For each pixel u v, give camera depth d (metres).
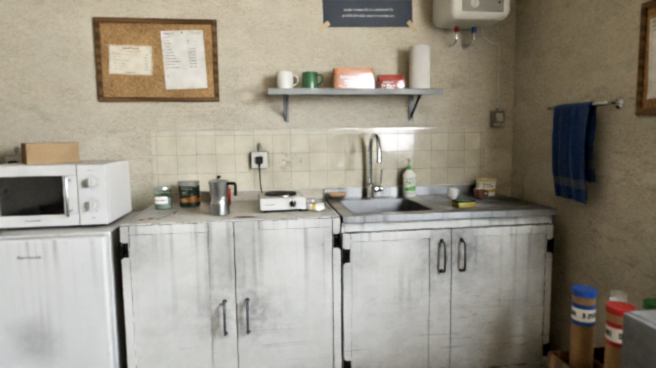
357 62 2.489
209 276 1.889
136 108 2.347
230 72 2.397
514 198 2.414
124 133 2.351
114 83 2.312
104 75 2.301
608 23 1.908
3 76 2.243
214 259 1.880
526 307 2.140
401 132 2.554
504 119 2.598
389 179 2.571
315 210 2.093
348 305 2.005
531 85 2.461
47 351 1.785
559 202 2.255
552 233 2.115
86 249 1.768
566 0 2.163
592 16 1.998
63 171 1.882
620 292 1.784
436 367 2.097
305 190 2.517
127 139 2.356
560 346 2.277
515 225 2.097
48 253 1.750
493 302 2.112
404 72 2.532
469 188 2.639
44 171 1.871
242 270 1.902
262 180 2.468
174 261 1.863
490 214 2.039
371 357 2.051
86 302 1.788
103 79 2.302
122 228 1.815
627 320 1.272
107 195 1.930
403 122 2.560
